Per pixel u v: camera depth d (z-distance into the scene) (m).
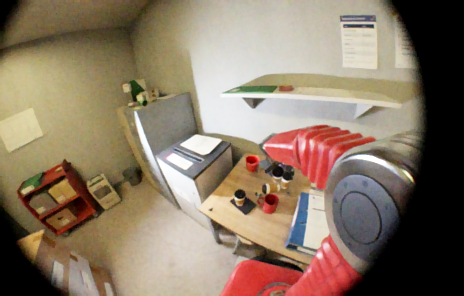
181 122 1.335
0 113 0.535
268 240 0.436
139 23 1.515
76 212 1.151
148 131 1.063
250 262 0.329
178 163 0.919
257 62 0.816
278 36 0.648
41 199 0.748
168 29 1.214
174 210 1.434
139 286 0.572
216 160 0.930
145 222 1.273
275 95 0.613
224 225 0.573
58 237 0.826
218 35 0.910
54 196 0.887
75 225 1.082
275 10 0.578
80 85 1.380
